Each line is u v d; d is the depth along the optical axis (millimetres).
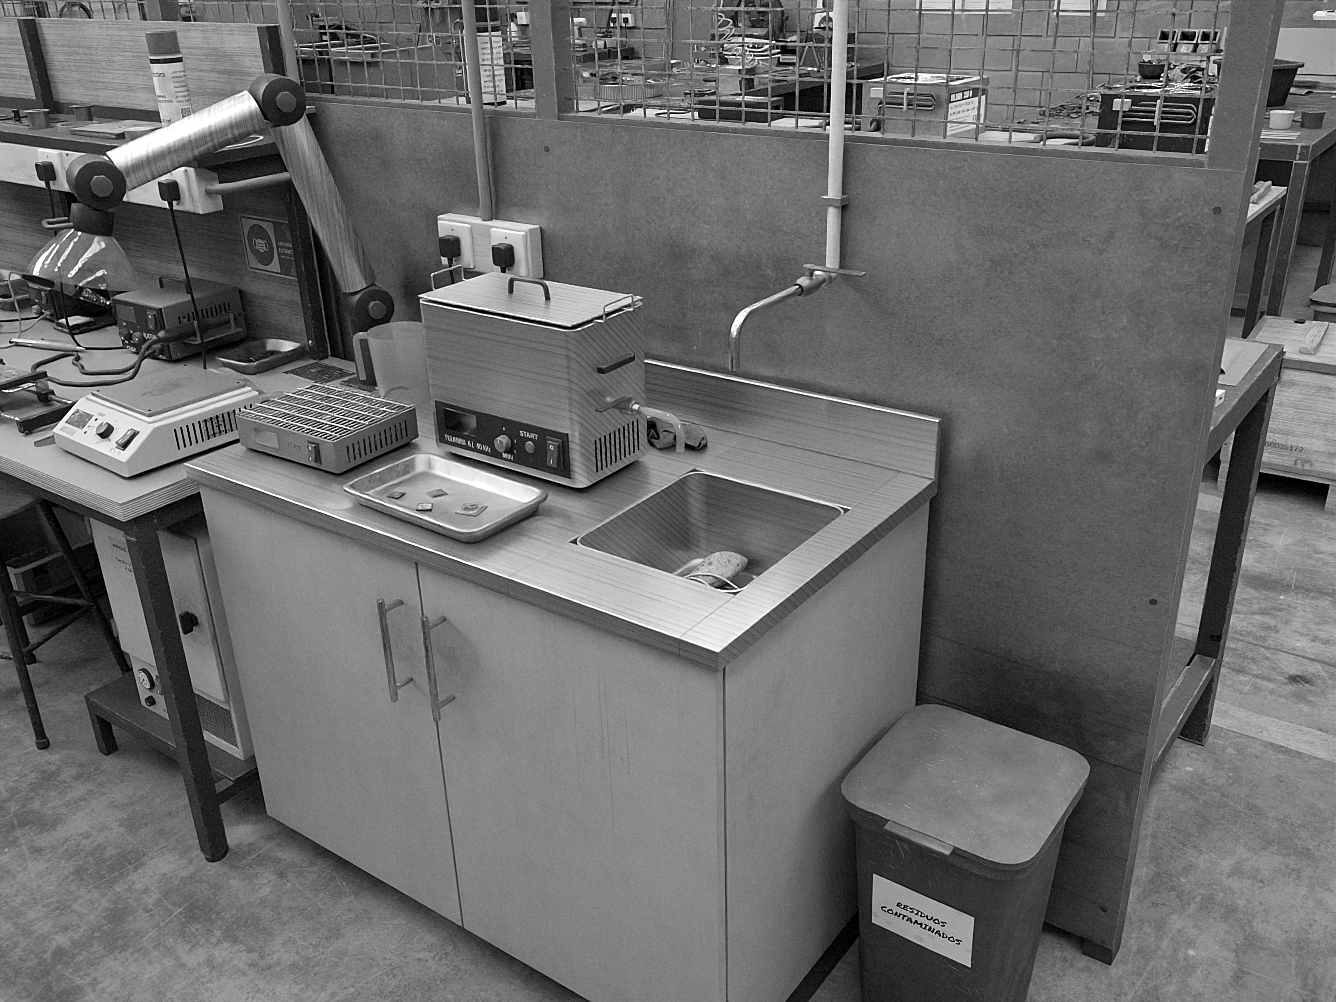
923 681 2140
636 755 1678
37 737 2792
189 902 2337
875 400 1992
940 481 1974
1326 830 2428
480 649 1802
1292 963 2124
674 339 2194
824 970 2105
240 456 2113
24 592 3006
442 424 2048
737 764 1630
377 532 1829
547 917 1955
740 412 2121
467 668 1839
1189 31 6455
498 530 1808
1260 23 1487
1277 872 2326
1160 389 1712
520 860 1942
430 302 1968
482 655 1805
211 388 2284
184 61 2690
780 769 1744
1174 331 1672
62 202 3144
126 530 2134
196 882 2386
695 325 2154
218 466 2075
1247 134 1538
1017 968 1880
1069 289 1737
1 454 2289
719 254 2070
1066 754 1850
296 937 2246
